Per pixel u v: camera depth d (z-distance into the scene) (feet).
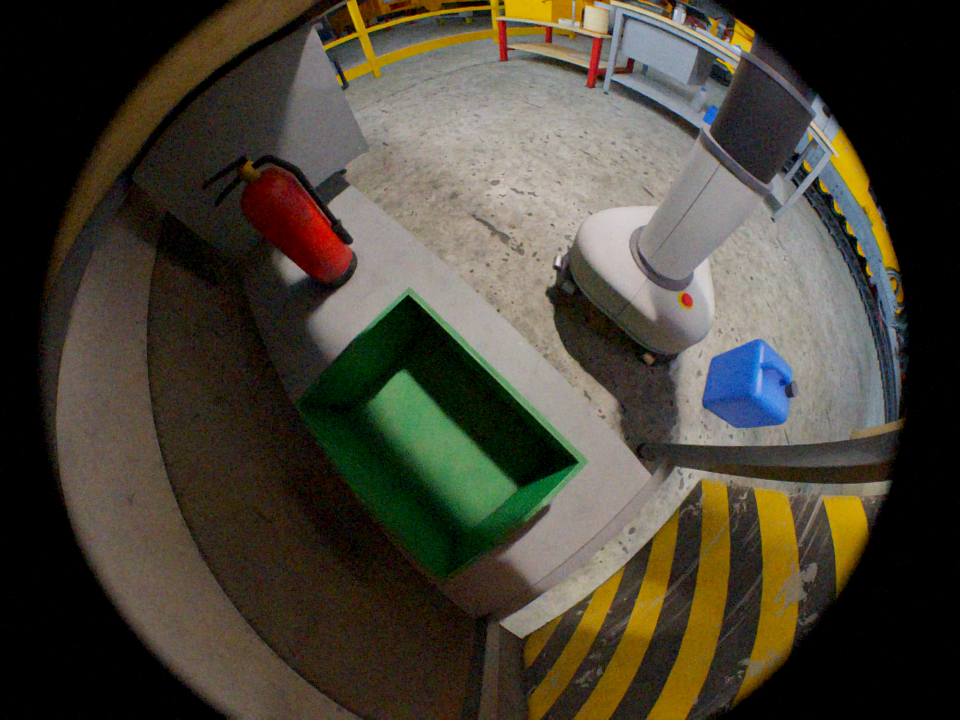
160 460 0.639
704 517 1.525
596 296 1.946
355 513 1.938
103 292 0.448
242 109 0.904
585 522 1.582
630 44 2.042
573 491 1.647
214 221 1.504
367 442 1.824
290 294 2.229
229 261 2.749
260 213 1.148
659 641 0.778
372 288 2.134
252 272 2.393
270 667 0.319
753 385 1.452
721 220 0.913
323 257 1.788
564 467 1.303
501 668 1.203
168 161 0.670
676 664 0.479
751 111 0.294
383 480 1.558
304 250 1.613
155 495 0.494
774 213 2.502
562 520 1.605
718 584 0.827
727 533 1.141
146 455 0.558
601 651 1.043
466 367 1.884
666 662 0.554
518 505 1.359
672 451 1.612
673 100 2.911
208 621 0.288
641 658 0.734
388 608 1.253
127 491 0.330
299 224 1.417
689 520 1.670
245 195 1.048
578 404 1.782
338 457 1.336
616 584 1.716
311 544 1.262
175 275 1.404
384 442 1.812
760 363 1.441
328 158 1.973
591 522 1.577
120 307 0.630
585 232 1.805
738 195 0.707
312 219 1.498
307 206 1.408
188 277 1.620
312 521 1.444
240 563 0.713
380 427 1.839
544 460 1.694
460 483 1.707
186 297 1.493
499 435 1.760
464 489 1.695
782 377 1.263
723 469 1.037
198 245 2.021
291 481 1.573
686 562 1.285
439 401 1.847
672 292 1.629
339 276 2.066
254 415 1.686
